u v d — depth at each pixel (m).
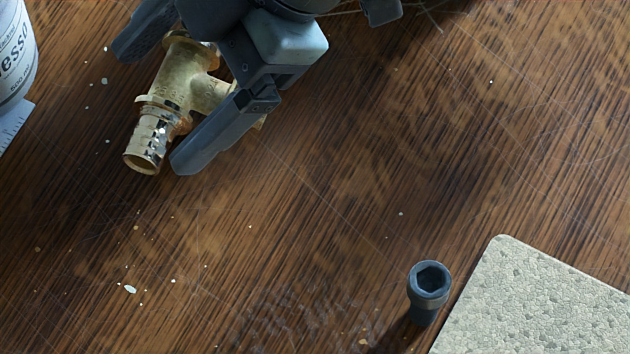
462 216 0.920
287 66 0.745
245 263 0.906
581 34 0.973
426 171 0.932
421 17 0.977
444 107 0.951
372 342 0.886
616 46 0.970
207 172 0.931
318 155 0.936
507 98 0.954
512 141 0.941
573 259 0.909
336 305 0.896
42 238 0.911
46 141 0.938
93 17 0.976
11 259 0.906
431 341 0.887
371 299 0.897
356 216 0.919
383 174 0.931
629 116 0.949
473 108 0.950
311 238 0.913
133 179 0.928
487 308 0.892
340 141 0.940
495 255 0.906
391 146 0.939
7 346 0.883
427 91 0.955
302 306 0.895
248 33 0.737
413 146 0.939
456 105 0.951
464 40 0.971
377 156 0.936
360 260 0.907
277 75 0.748
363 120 0.946
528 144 0.940
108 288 0.899
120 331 0.888
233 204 0.922
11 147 0.936
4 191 0.924
